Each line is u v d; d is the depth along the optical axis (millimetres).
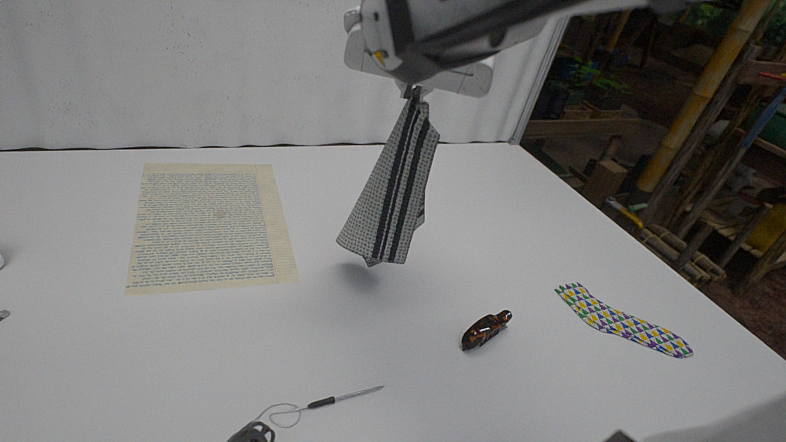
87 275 786
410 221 756
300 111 1254
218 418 634
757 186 4021
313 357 746
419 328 843
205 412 637
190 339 726
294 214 1045
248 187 1093
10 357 643
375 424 674
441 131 1511
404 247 779
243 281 848
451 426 696
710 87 2295
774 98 2151
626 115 4964
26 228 844
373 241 772
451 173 1364
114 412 612
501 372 799
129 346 694
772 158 2341
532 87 1545
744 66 1840
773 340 2294
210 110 1154
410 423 687
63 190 950
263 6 1058
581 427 742
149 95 1077
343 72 1239
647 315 1010
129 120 1091
